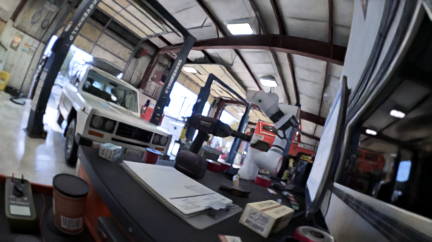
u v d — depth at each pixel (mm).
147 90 8356
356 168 2175
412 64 724
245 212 374
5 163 768
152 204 316
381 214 411
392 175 1745
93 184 321
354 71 1898
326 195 1917
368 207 571
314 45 4190
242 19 3623
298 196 949
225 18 4971
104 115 1967
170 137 3156
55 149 2069
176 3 4604
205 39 6270
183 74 9782
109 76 3402
